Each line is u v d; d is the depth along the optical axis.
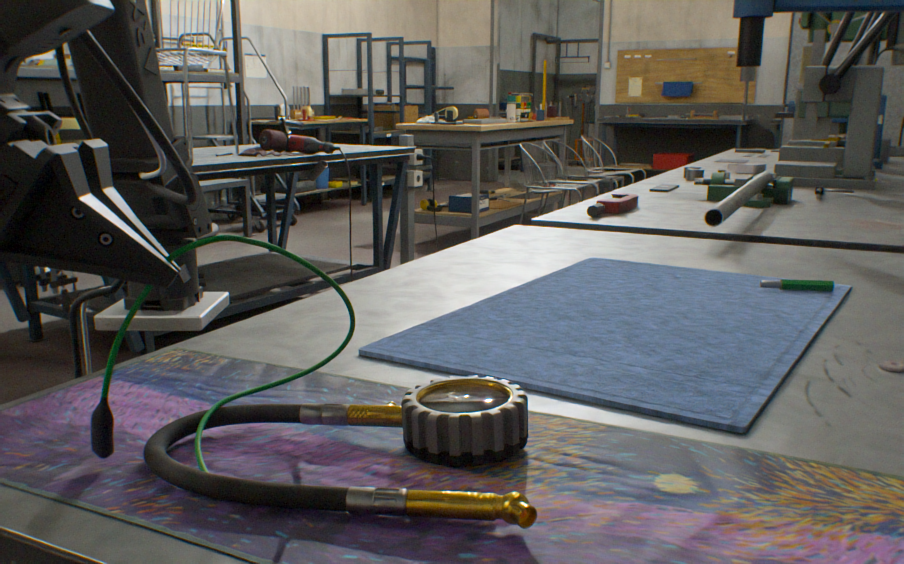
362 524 0.386
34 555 0.377
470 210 5.971
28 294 3.622
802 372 0.605
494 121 5.968
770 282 0.841
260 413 0.488
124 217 0.421
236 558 0.359
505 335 0.682
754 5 1.333
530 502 0.407
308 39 8.240
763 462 0.453
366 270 4.324
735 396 0.543
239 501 0.401
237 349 0.658
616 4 9.528
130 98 0.490
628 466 0.447
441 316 0.741
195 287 0.741
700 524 0.386
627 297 0.815
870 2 1.329
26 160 0.369
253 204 6.592
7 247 0.394
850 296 0.839
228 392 0.558
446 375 0.597
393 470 0.433
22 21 0.369
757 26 1.351
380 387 0.568
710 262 1.013
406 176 4.599
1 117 0.387
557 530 0.381
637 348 0.647
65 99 5.836
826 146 2.209
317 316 0.758
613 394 0.547
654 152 9.687
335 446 0.471
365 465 0.440
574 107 14.664
